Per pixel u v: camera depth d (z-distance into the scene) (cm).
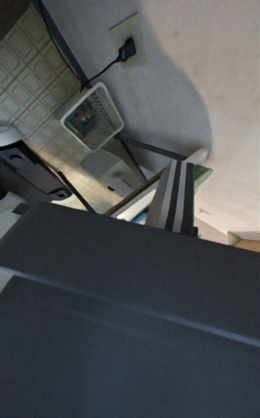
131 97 43.9
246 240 96.3
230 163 40.6
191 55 23.5
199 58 23.1
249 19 16.5
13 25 36.4
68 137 69.7
